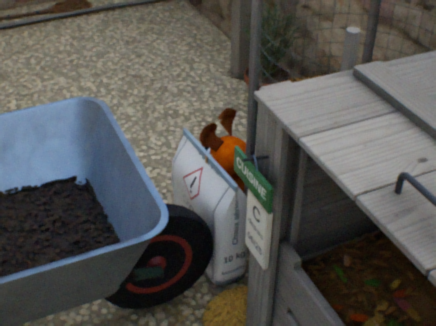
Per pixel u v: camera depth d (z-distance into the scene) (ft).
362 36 7.420
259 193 3.800
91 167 5.665
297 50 9.002
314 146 3.120
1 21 11.649
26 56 10.433
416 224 2.647
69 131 5.649
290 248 4.156
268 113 3.679
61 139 5.638
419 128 3.260
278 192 3.871
